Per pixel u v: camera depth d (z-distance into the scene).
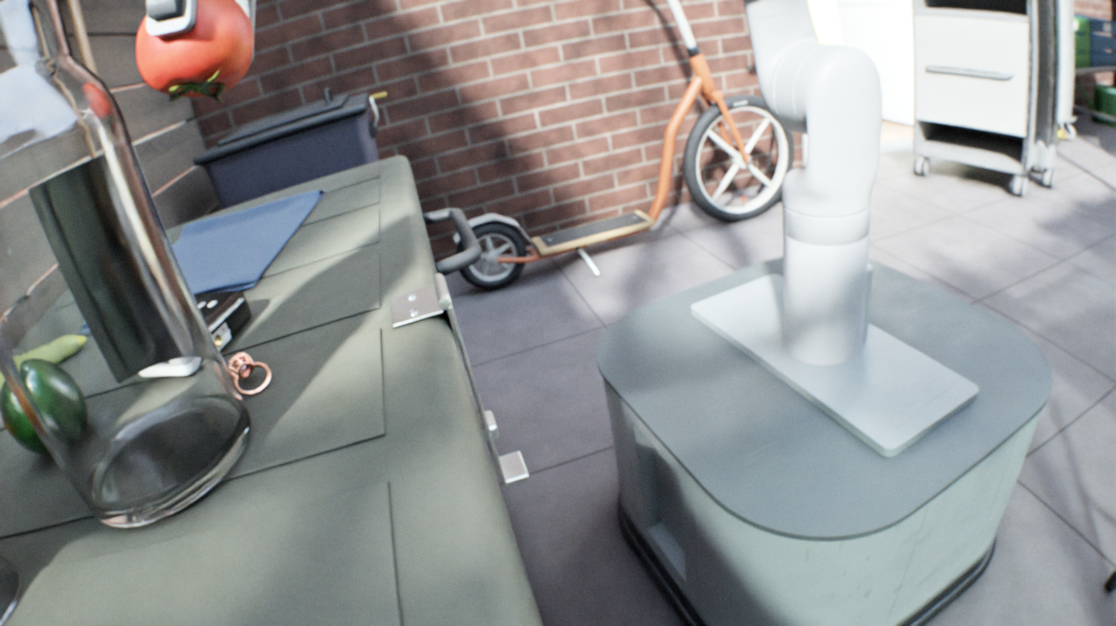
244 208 0.783
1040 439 0.785
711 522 0.525
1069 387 0.860
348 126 1.201
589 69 1.730
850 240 0.535
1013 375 0.530
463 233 0.546
